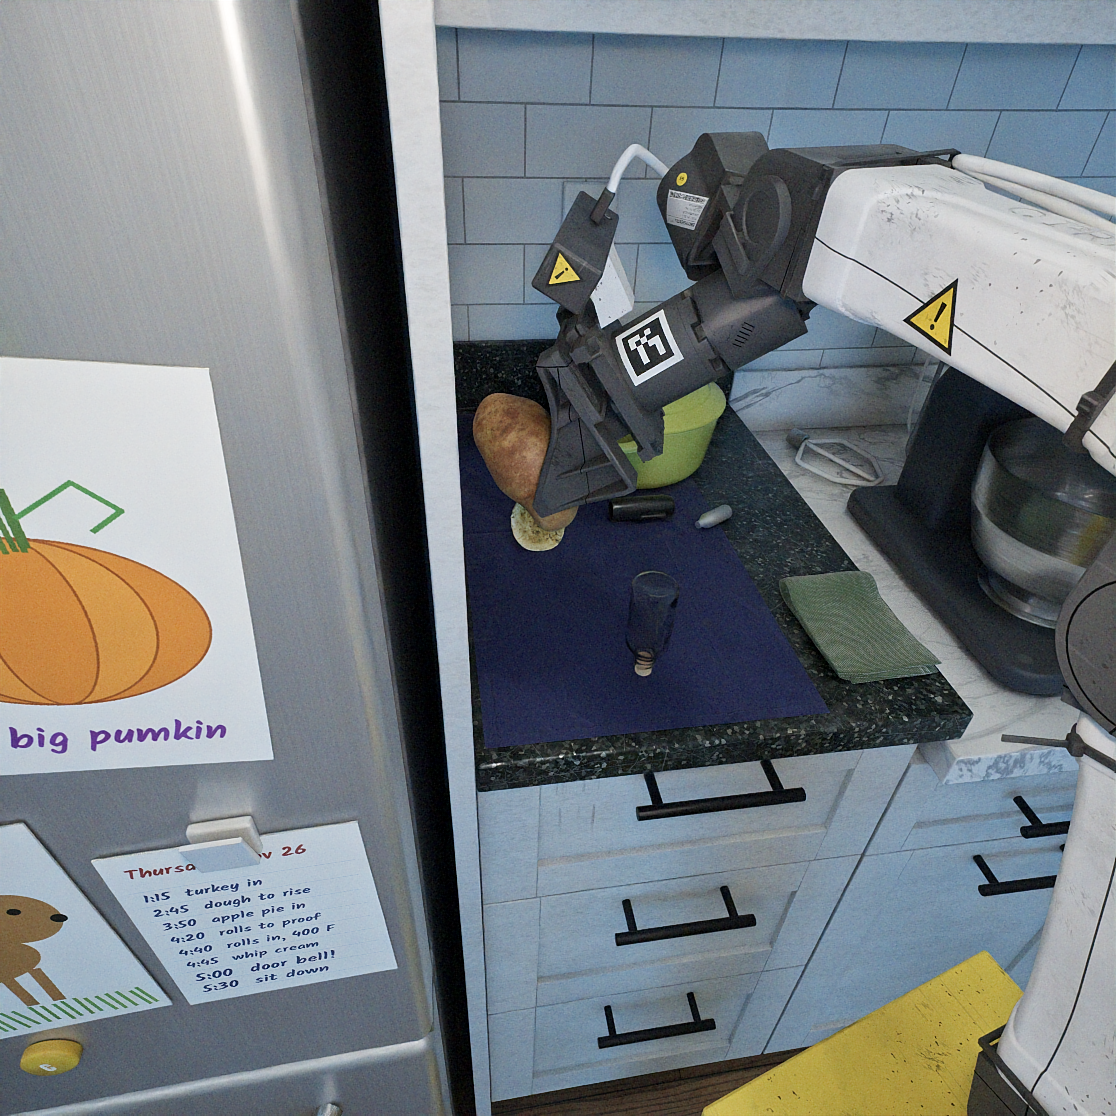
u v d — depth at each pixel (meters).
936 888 0.908
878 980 1.059
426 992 0.563
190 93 0.201
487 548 0.800
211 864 0.386
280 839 0.401
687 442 0.857
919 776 0.730
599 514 0.860
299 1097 0.620
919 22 0.576
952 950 1.034
